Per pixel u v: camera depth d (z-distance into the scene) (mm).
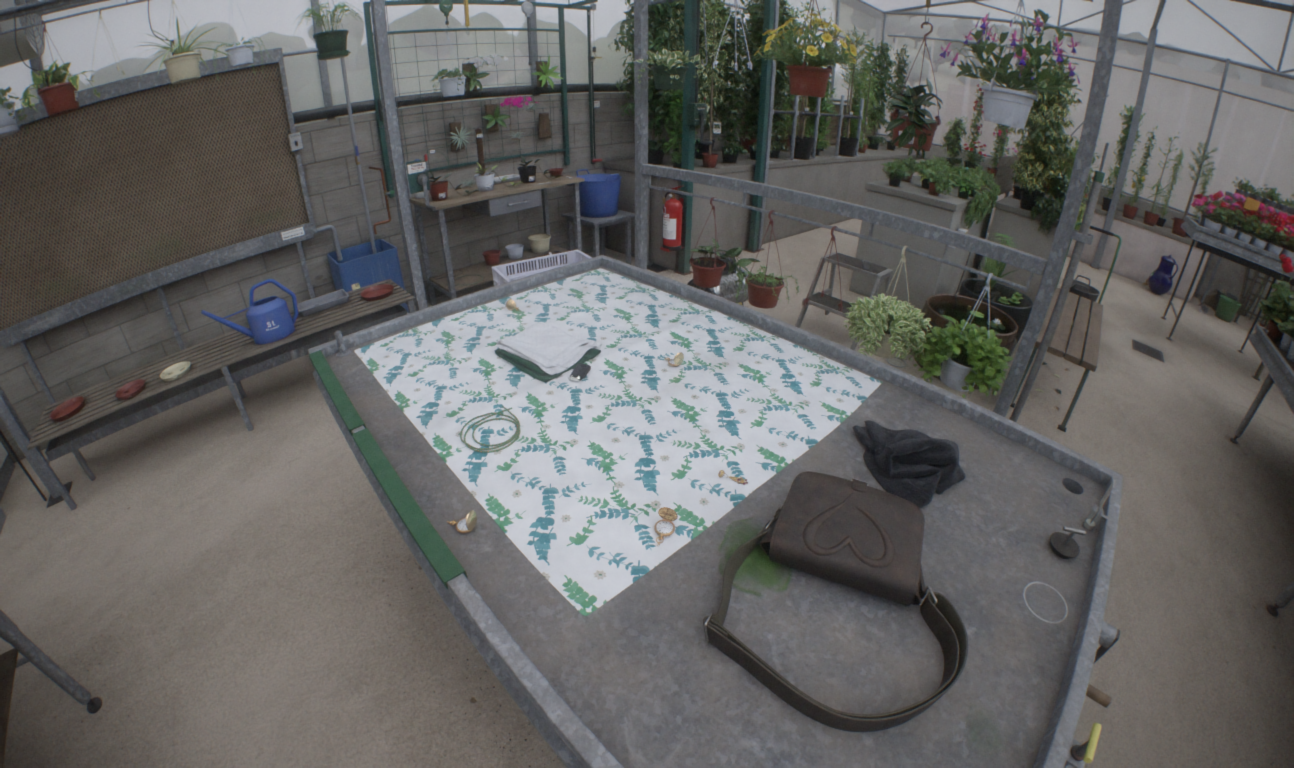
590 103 3859
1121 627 1243
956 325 1311
